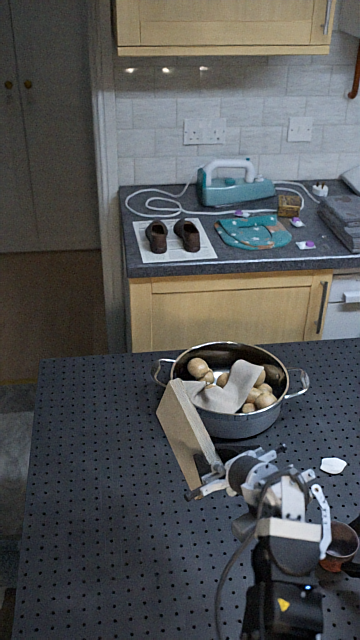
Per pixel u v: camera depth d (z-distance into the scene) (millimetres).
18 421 2439
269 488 753
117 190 2147
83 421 1366
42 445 1301
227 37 1632
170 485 1212
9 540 1770
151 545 1092
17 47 3064
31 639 943
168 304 1753
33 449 1291
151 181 2156
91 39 1876
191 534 1113
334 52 1986
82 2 2987
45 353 2830
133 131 2051
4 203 3503
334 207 1848
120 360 1561
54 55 3103
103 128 2025
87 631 956
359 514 1158
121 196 2069
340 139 2153
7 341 2909
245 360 1489
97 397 1437
